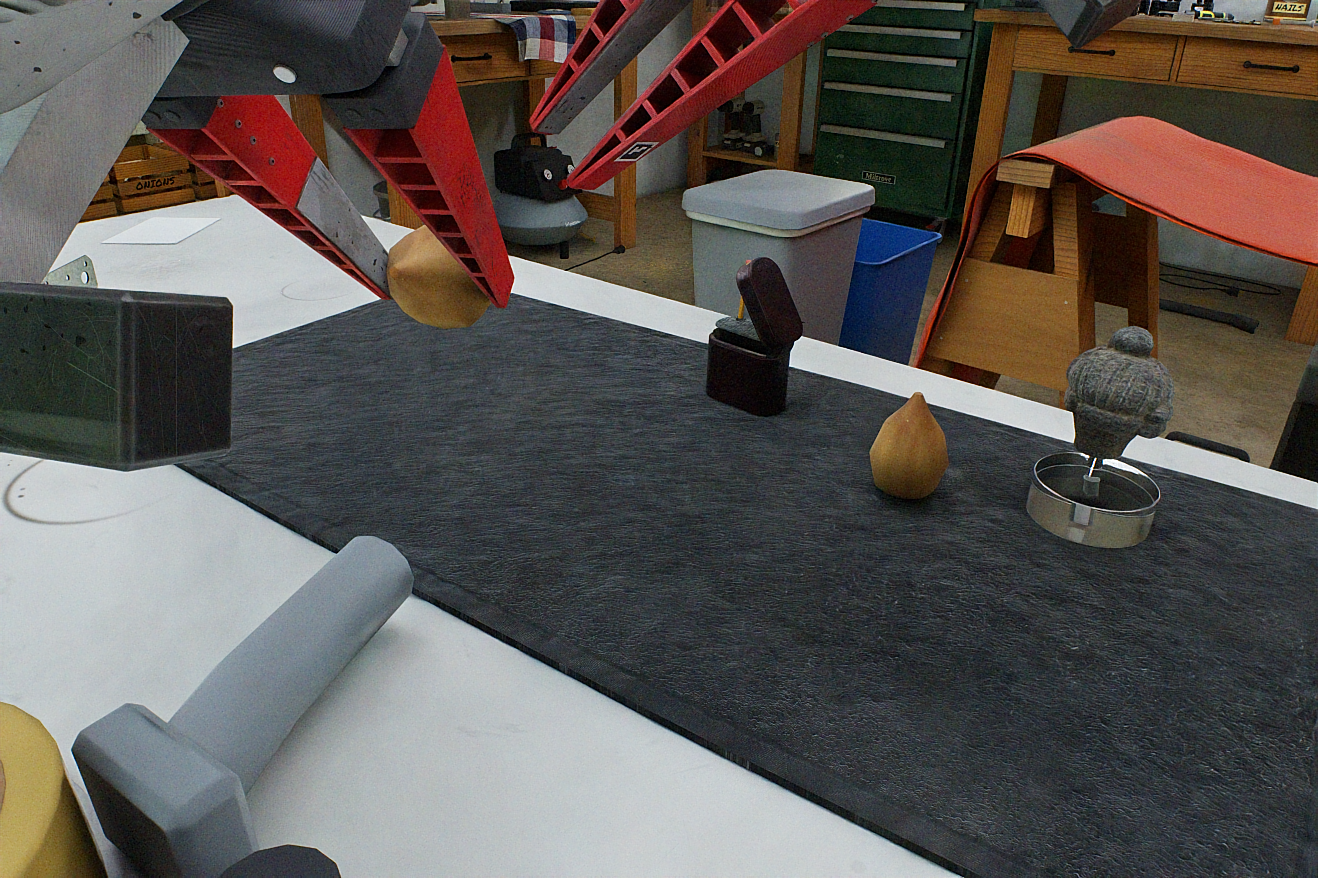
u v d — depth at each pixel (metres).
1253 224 1.410
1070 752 0.306
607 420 0.528
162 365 0.154
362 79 0.227
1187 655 0.351
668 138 0.317
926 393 0.581
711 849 0.276
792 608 0.375
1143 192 1.422
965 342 1.707
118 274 0.779
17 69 0.154
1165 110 3.391
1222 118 3.282
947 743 0.310
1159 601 0.382
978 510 0.446
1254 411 2.333
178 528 0.428
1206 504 0.455
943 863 0.269
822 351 0.642
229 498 0.453
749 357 0.524
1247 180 1.682
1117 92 3.477
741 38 0.297
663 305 0.724
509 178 3.339
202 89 0.239
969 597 0.383
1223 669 0.344
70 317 0.149
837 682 0.336
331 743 0.311
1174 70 2.758
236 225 0.931
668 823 0.284
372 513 0.434
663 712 0.321
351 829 0.280
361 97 0.239
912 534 0.426
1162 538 0.426
